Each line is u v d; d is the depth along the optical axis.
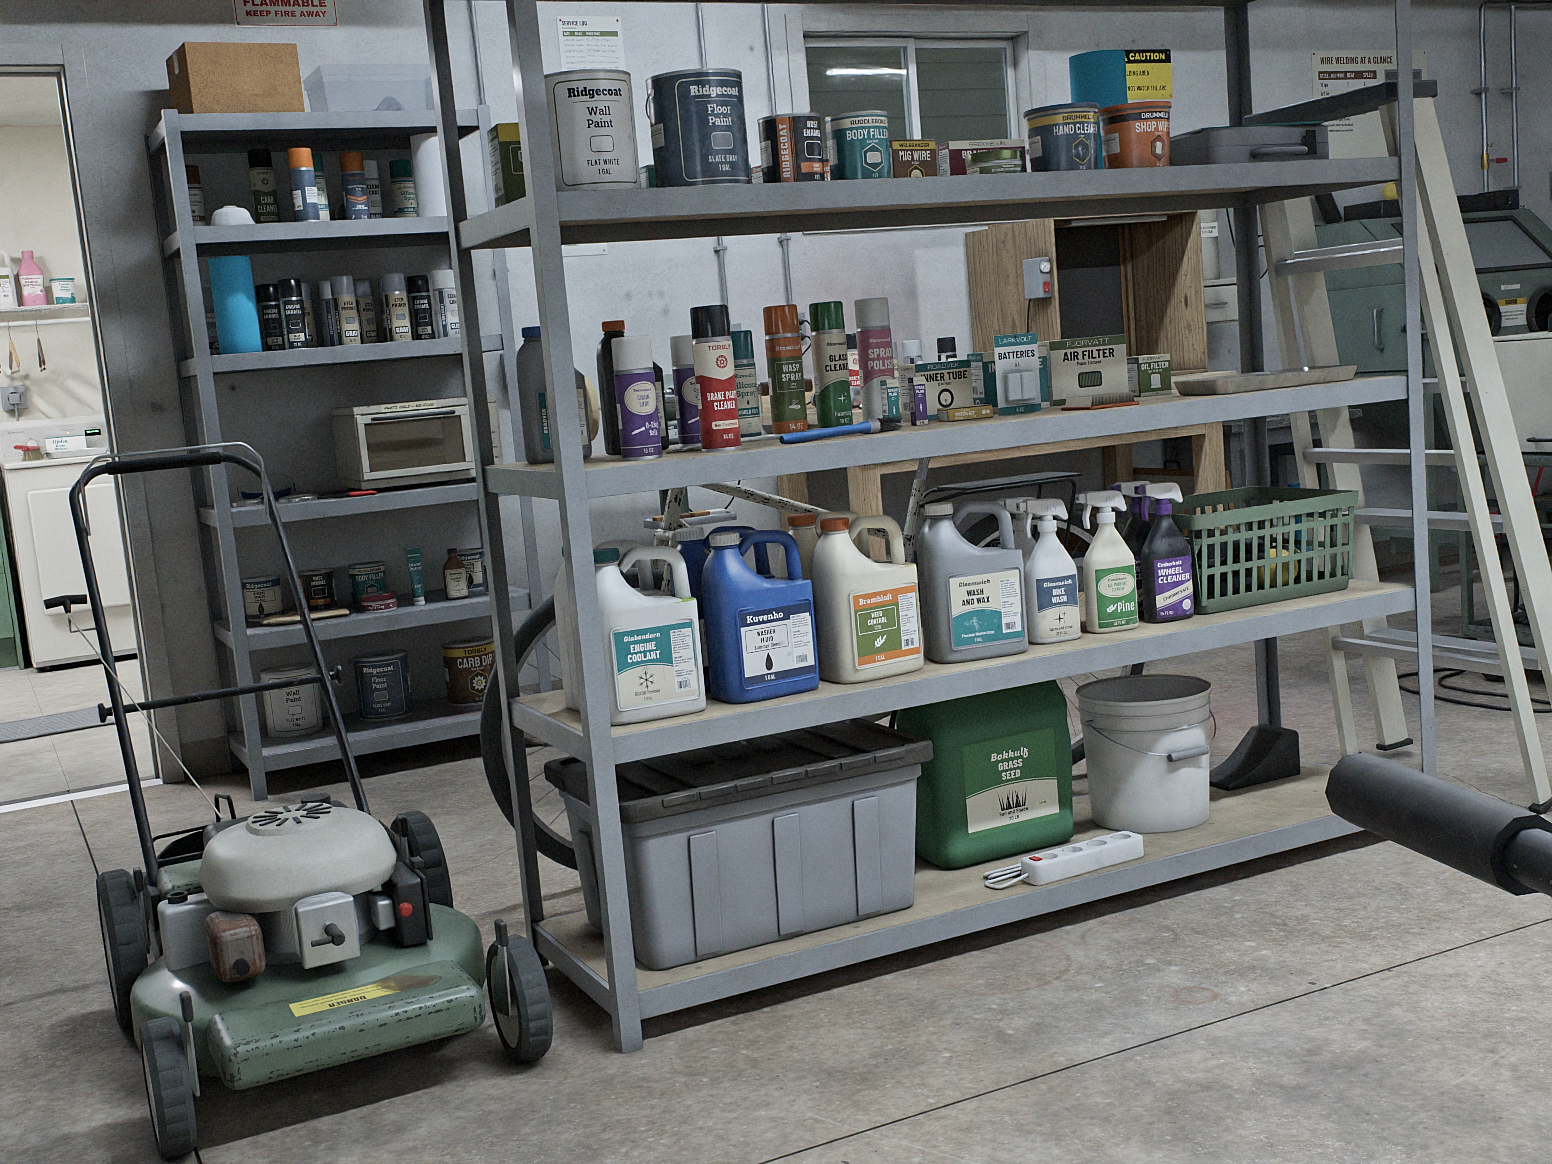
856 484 5.285
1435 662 3.711
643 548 2.802
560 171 2.672
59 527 7.347
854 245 5.867
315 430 5.123
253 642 4.658
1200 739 3.363
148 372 4.905
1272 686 3.882
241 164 4.970
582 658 2.652
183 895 2.820
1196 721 3.347
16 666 7.612
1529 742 3.547
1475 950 2.860
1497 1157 2.174
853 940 2.916
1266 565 3.365
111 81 4.802
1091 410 3.096
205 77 4.573
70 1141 2.600
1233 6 3.679
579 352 5.465
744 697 2.851
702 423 2.822
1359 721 4.490
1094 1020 2.705
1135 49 6.311
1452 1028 2.565
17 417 7.928
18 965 3.461
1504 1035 2.526
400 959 2.764
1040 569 3.137
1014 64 6.182
